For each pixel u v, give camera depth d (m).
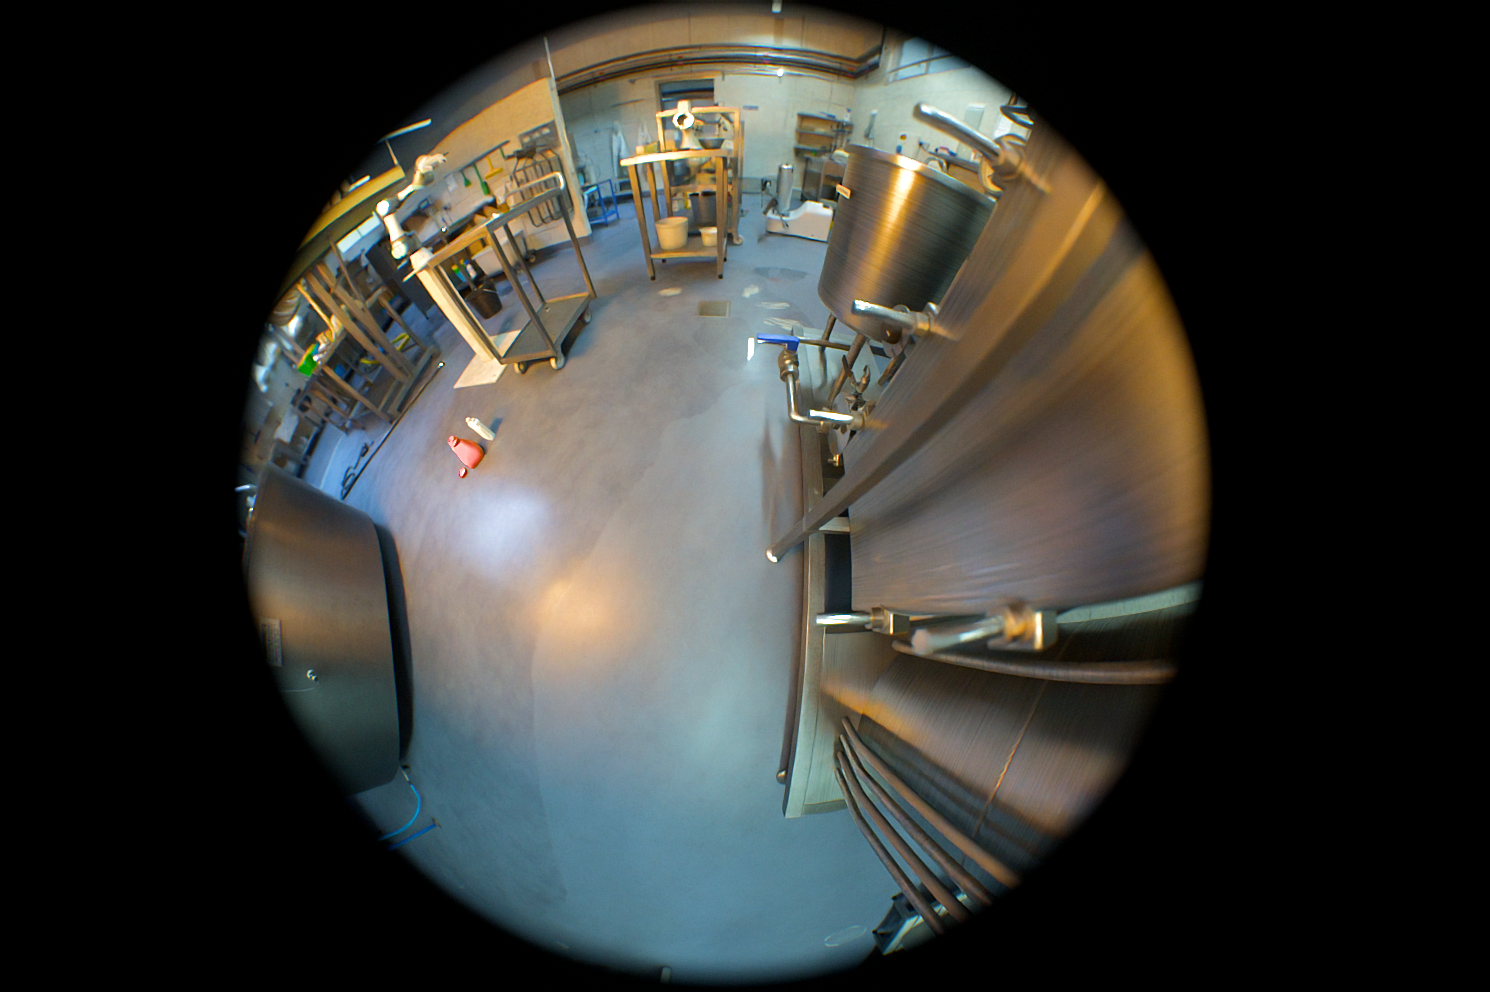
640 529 0.889
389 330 2.276
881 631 0.320
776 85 1.145
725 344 1.233
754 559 0.853
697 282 1.505
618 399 1.104
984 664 0.247
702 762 0.600
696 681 0.709
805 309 1.382
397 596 0.720
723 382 1.132
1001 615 0.125
